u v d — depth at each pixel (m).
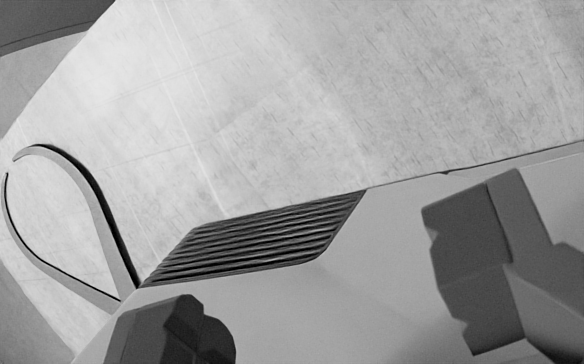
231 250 0.238
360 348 0.138
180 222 0.297
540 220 0.054
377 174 0.255
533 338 0.058
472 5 0.212
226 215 0.287
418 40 0.225
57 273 0.344
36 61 1.180
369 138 0.249
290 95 0.251
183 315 0.080
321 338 0.149
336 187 0.263
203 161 0.277
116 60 0.268
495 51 0.217
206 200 0.286
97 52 0.269
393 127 0.243
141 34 0.258
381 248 0.191
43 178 0.315
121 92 0.274
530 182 0.196
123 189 0.299
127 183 0.297
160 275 0.237
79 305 0.354
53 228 0.330
